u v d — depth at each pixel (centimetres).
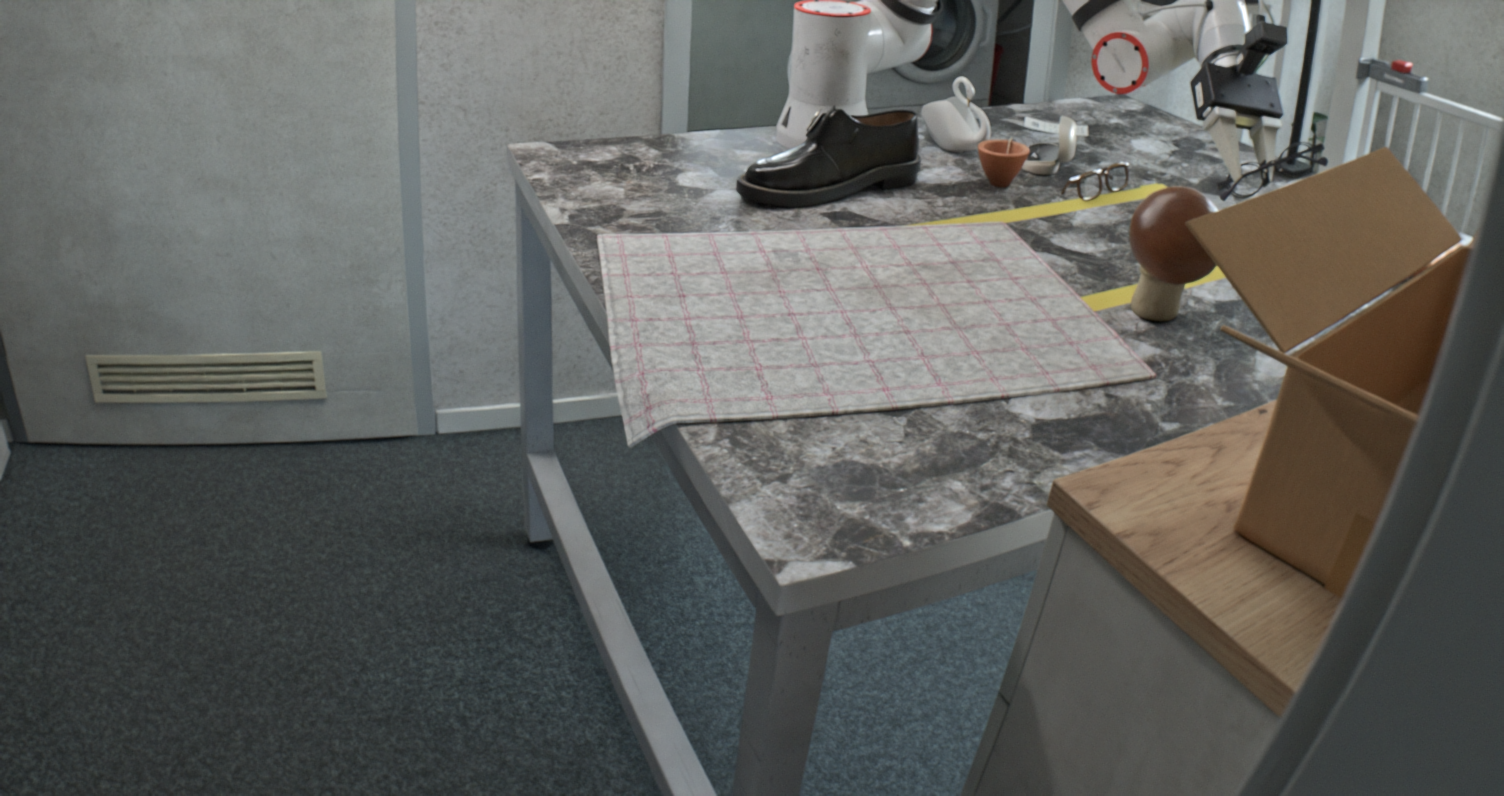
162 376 185.8
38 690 116.3
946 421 87.8
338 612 149.2
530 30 197.7
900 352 99.9
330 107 186.7
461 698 132.9
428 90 194.2
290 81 183.7
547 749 123.7
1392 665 11.6
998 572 75.0
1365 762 11.4
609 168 152.7
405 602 153.9
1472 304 11.8
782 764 73.2
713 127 386.4
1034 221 134.1
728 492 78.0
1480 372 11.4
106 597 141.7
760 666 72.5
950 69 407.0
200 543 161.2
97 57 172.4
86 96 172.9
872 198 142.9
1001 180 145.8
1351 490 47.4
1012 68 469.8
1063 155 149.6
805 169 140.2
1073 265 120.0
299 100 184.8
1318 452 50.0
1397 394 64.8
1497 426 10.8
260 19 180.2
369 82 188.0
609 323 105.6
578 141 164.2
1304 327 54.9
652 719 108.1
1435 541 11.4
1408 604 11.6
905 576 70.3
